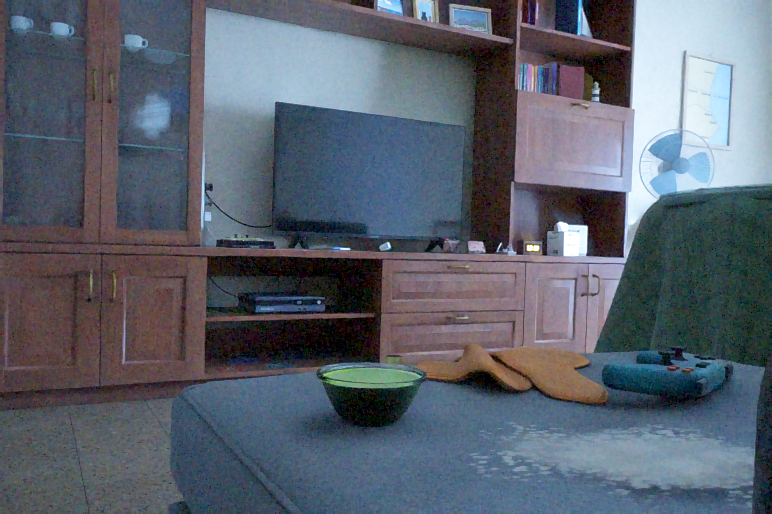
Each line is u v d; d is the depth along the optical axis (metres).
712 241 1.429
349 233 3.014
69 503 1.470
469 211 3.585
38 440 1.910
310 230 2.926
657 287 1.736
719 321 1.382
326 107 3.180
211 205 2.694
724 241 1.392
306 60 3.124
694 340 1.489
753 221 1.359
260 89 3.028
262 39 3.023
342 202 2.991
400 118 3.112
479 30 3.280
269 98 3.049
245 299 2.756
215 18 2.922
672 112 4.283
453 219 3.270
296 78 3.105
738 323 1.379
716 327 1.405
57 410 2.241
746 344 1.393
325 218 2.957
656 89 4.207
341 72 3.208
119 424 2.098
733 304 1.365
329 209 2.964
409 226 3.157
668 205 1.628
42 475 1.635
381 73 3.308
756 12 4.633
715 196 1.449
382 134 3.071
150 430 2.043
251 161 3.022
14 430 1.999
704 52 4.401
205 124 2.920
